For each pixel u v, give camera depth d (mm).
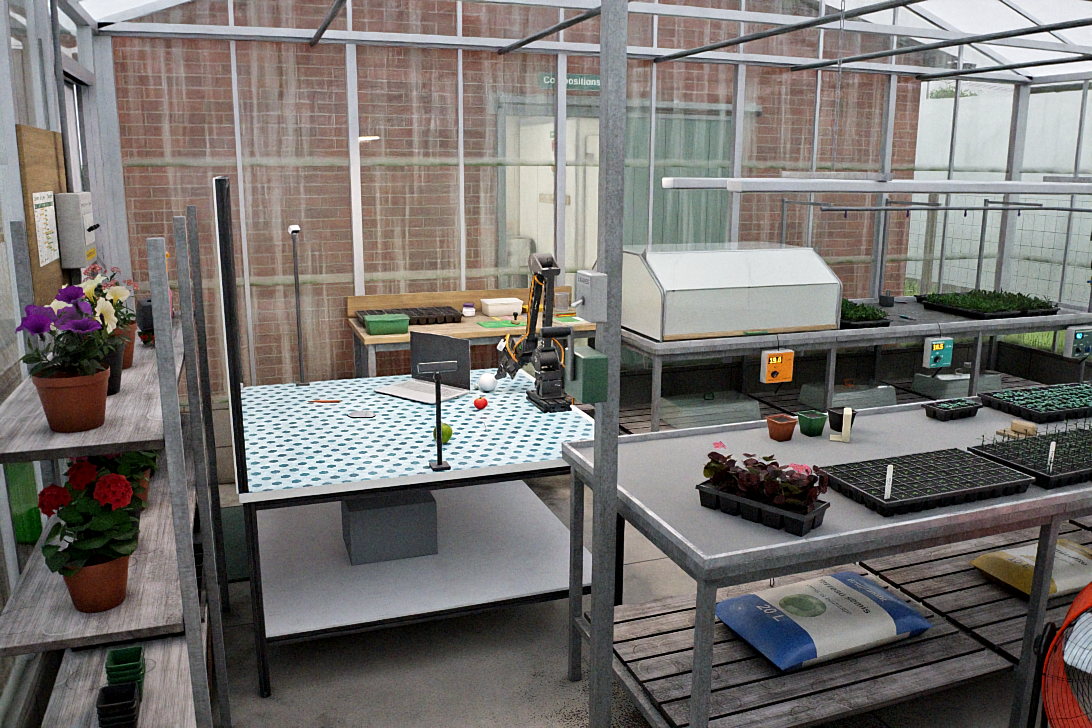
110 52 4035
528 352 3747
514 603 2993
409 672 2910
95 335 1673
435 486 2802
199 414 2360
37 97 2736
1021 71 5867
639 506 2218
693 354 4397
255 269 5611
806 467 2126
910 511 2233
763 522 2147
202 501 2412
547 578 3109
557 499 4467
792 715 2260
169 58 5178
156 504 2264
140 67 5134
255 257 5595
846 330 4657
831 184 2110
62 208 2696
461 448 3022
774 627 2502
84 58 3748
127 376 2064
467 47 4607
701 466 2578
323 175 5634
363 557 3204
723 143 6530
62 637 1605
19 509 3807
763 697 2341
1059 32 5160
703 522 2167
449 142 5871
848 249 7184
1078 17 4890
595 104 6093
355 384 3912
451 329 4344
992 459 2525
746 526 2142
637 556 3807
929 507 2236
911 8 5454
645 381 5405
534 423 3325
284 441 3086
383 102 5667
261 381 5773
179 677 2103
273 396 3698
